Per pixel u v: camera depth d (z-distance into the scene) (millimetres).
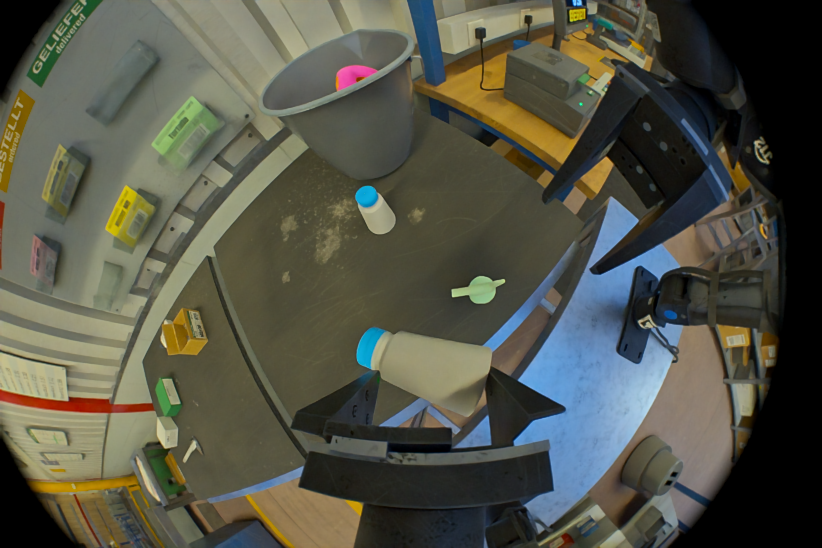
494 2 461
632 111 59
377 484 60
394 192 505
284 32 335
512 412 88
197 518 1170
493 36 463
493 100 534
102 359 507
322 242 522
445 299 410
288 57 405
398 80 291
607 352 260
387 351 178
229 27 263
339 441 75
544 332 344
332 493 58
